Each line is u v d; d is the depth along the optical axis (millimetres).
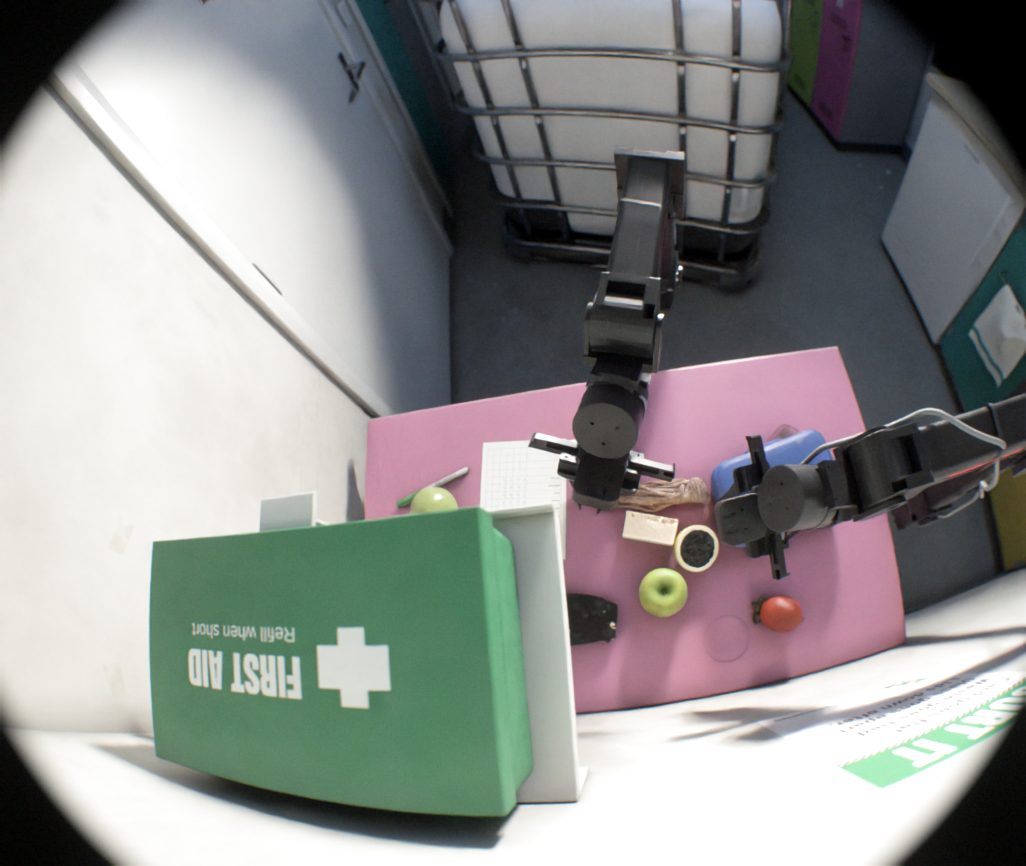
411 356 1508
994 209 879
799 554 732
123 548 448
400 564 290
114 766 252
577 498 511
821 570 711
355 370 1131
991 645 350
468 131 2496
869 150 1866
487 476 910
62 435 384
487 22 1053
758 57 903
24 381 336
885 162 1838
